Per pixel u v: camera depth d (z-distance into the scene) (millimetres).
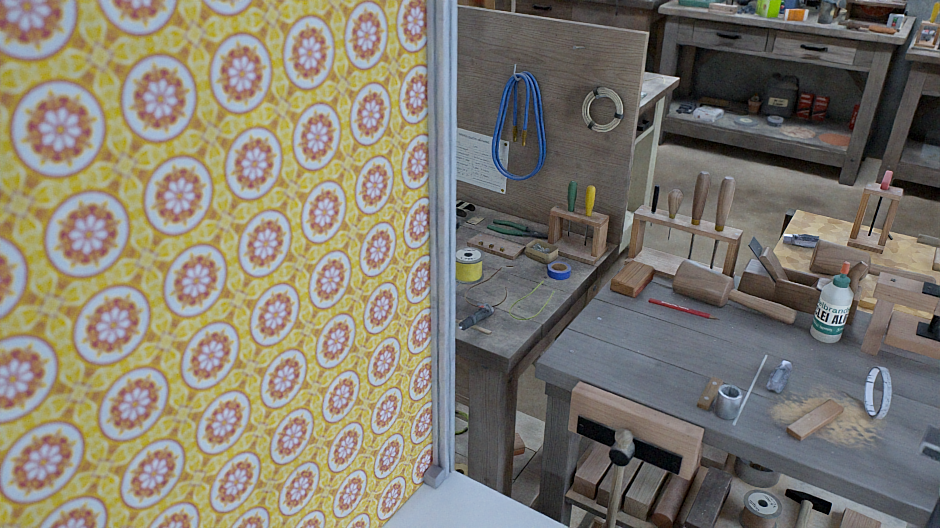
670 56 4548
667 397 1389
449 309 1228
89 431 733
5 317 629
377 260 1060
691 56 4924
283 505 1039
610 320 1602
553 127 1842
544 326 1599
